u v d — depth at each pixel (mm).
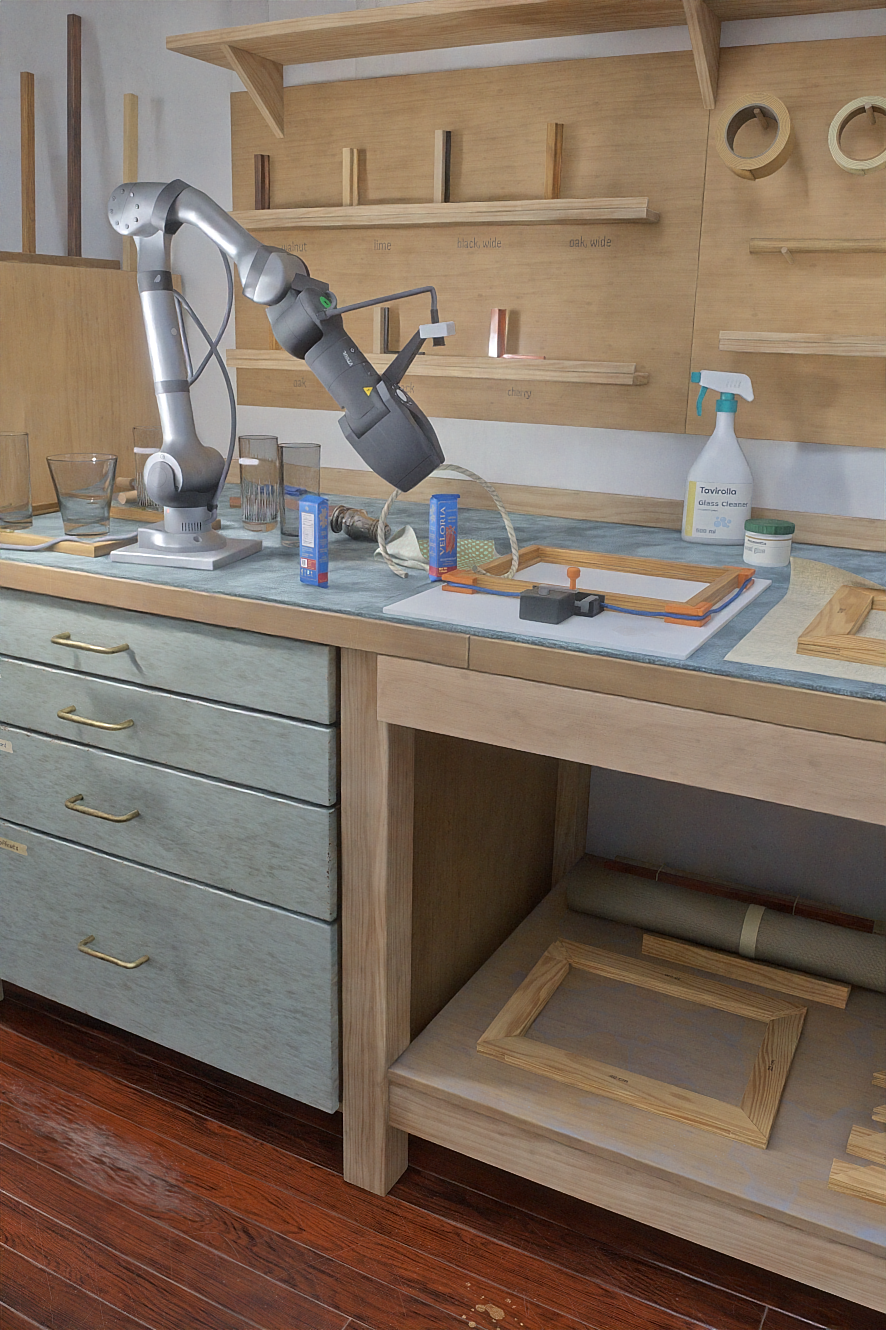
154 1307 1349
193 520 1522
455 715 1251
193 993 1592
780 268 1718
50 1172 1565
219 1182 1559
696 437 1864
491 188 1905
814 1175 1300
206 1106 1714
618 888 1820
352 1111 1524
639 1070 1487
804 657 1139
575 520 1944
